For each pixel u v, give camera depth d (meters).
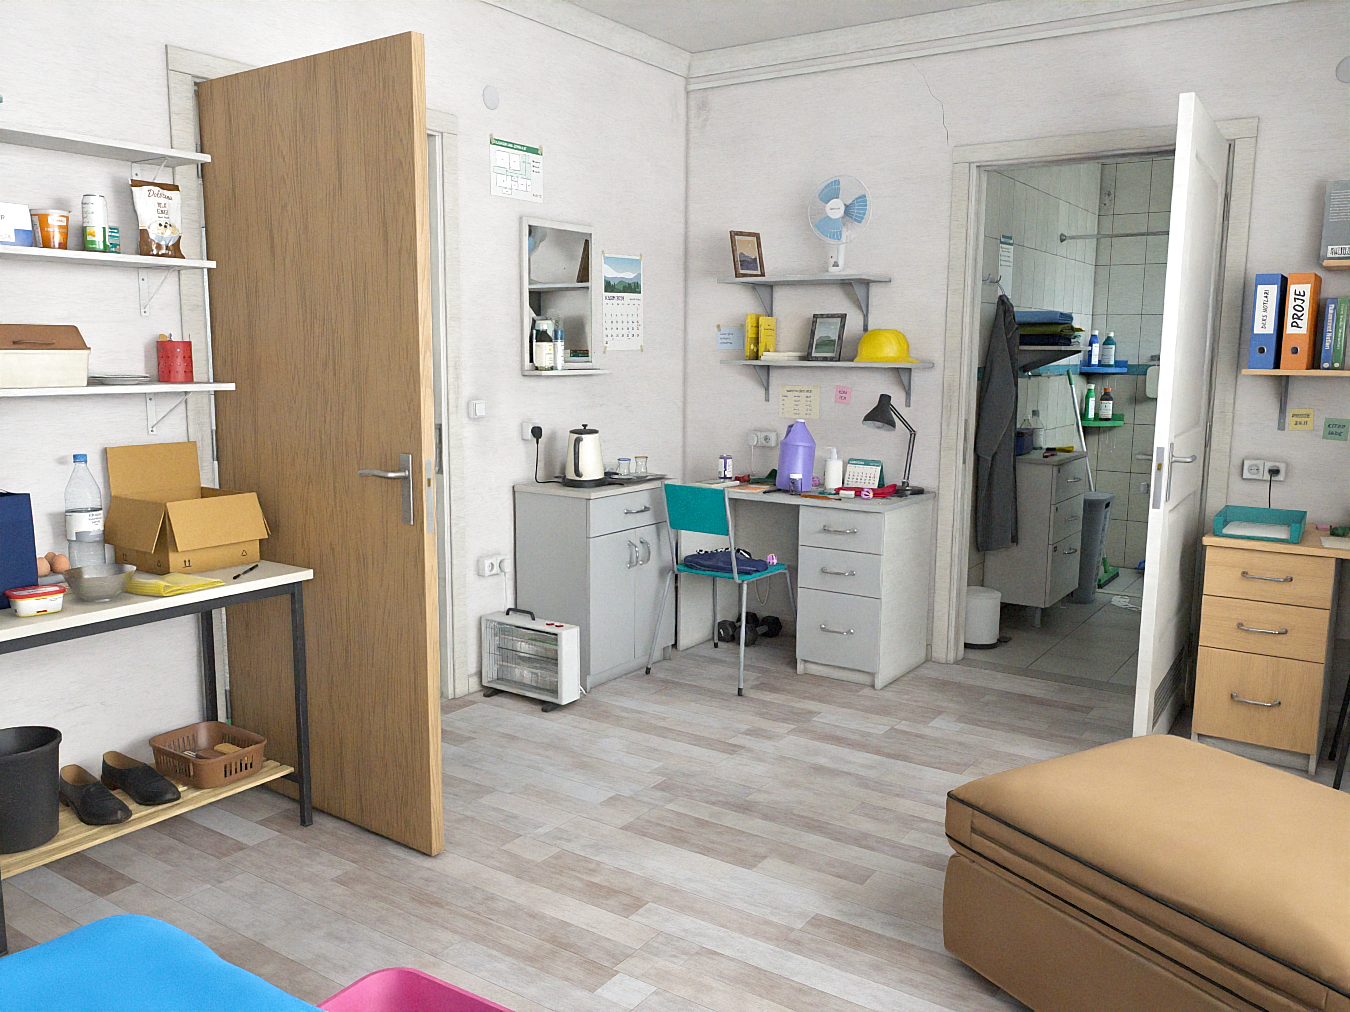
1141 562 6.687
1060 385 6.336
